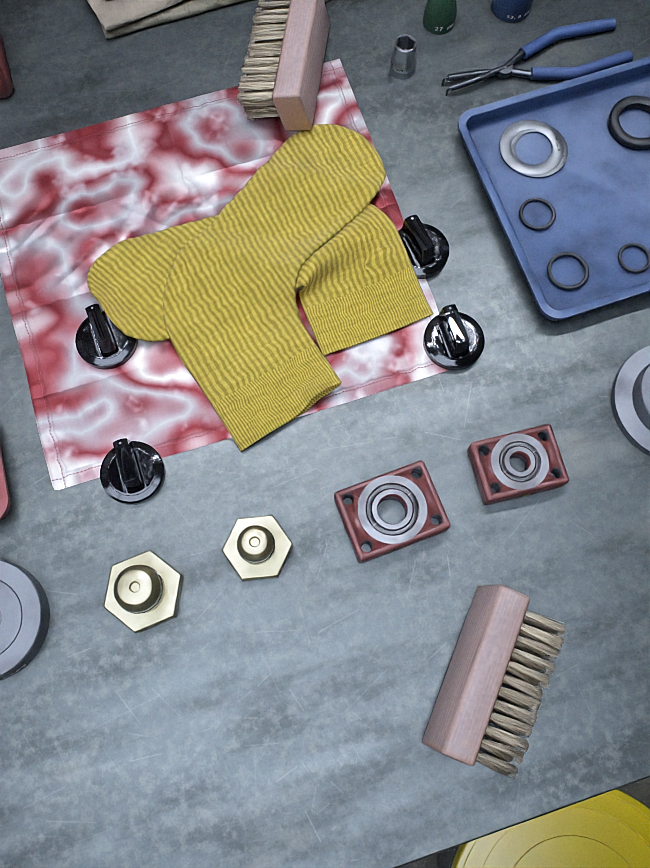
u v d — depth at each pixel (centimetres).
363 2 78.6
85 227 71.7
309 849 57.9
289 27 72.0
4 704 60.6
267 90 72.2
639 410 65.3
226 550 62.6
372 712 60.5
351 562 63.6
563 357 68.3
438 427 66.6
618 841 106.2
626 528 64.3
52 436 66.4
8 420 66.8
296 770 59.4
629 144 73.1
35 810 58.6
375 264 69.3
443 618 62.4
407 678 61.1
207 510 64.7
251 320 68.4
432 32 77.5
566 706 60.6
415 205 72.4
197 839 58.1
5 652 59.9
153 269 70.0
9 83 74.5
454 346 66.6
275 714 60.4
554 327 69.1
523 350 68.5
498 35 77.5
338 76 76.1
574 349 68.5
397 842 58.0
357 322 68.7
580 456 65.9
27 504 64.9
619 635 62.0
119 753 59.7
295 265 67.3
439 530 62.6
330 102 75.3
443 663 61.4
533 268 70.3
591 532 64.2
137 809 58.6
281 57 71.1
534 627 60.6
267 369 67.2
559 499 65.0
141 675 61.2
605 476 65.5
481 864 104.8
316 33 72.8
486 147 73.7
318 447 66.2
